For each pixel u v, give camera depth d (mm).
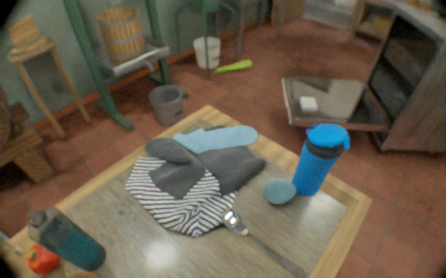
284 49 2979
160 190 532
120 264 426
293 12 3770
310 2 4893
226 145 638
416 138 1503
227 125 721
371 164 1612
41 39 1390
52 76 1746
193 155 601
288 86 1770
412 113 1347
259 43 3108
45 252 382
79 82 1959
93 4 1710
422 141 1519
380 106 1626
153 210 492
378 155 1674
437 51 1044
